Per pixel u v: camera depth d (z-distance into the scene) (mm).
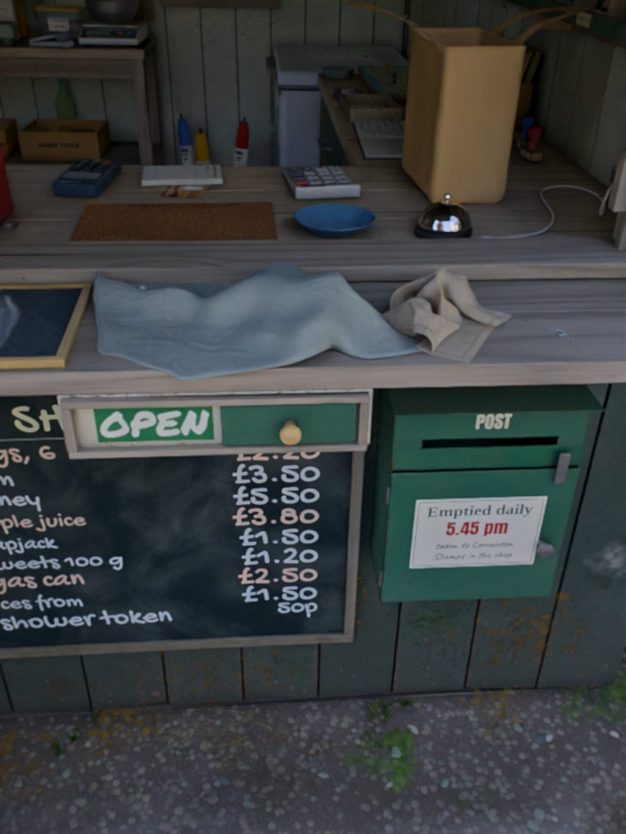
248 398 851
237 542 1309
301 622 1419
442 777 1428
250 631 1422
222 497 1257
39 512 1247
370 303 994
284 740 1483
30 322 916
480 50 1213
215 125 3400
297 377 854
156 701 1526
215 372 829
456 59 1210
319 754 1461
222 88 3324
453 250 1088
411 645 1494
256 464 1227
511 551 1194
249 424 870
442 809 1377
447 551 1185
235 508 1271
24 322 916
